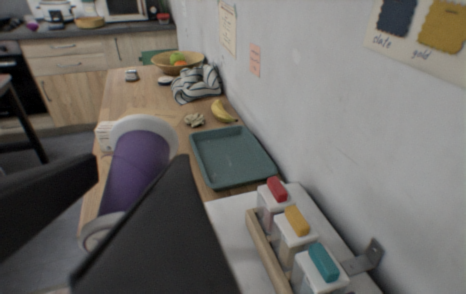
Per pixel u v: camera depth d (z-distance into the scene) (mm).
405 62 307
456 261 292
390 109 340
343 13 388
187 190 61
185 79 1089
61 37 2135
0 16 2350
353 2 367
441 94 276
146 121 104
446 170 285
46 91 2305
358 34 368
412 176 326
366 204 414
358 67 379
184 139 851
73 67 2269
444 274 309
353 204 445
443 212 296
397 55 315
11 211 61
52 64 2213
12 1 2375
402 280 371
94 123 2636
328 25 425
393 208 363
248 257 429
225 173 710
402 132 329
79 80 2335
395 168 348
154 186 68
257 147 767
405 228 350
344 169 451
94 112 2517
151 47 2367
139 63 2407
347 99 414
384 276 403
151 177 92
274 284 381
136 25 2263
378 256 402
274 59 629
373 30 342
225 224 483
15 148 2057
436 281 320
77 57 2239
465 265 284
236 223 485
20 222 63
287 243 348
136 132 103
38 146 2098
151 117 105
